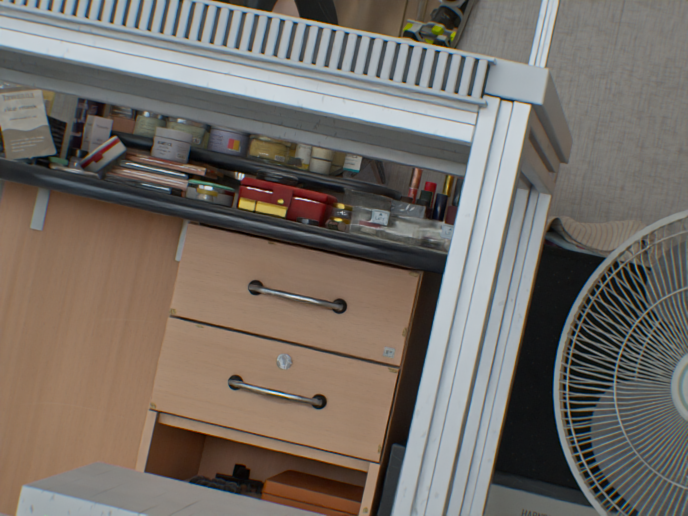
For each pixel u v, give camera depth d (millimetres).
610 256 2475
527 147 1912
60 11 1874
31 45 1915
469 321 1850
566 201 3217
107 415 3293
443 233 2863
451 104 1856
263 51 1845
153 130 3214
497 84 1840
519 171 1877
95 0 1866
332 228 2927
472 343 1849
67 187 2887
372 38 1837
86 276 3305
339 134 2679
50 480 2158
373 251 2810
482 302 1848
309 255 2871
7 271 3328
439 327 1854
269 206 2922
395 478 2864
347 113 1870
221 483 3120
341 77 1871
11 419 3321
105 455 3292
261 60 1865
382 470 2886
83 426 3299
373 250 2810
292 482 3063
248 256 2887
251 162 3156
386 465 2918
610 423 2450
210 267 2896
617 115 3206
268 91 1881
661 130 3194
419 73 1823
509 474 2836
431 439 1864
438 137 1871
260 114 2695
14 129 3013
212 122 2694
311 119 2674
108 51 1904
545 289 2803
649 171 3195
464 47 3251
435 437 1863
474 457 2646
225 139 3194
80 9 1868
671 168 3190
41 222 3317
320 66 1833
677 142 3189
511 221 2633
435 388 1853
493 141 1860
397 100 1874
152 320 3283
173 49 1896
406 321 2845
